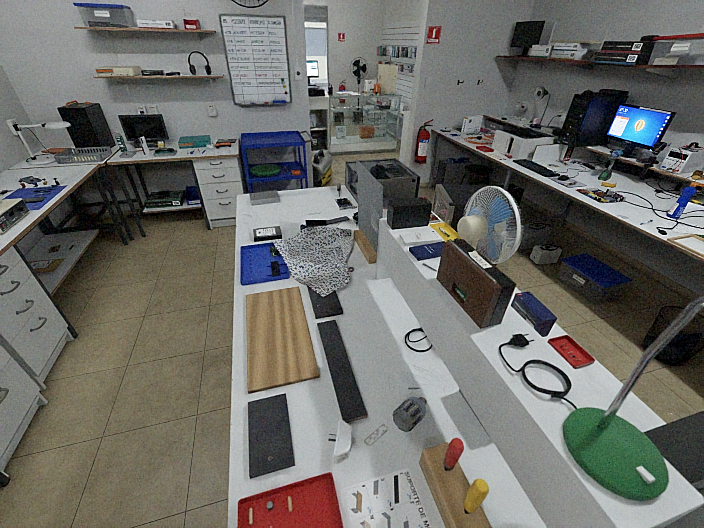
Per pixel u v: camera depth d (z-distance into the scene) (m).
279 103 3.355
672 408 1.808
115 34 2.780
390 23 6.971
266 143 3.098
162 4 2.756
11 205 1.827
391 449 0.841
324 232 1.719
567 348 1.123
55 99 2.909
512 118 3.767
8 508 1.375
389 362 1.068
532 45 3.416
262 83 3.270
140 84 3.016
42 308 1.882
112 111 3.071
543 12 3.472
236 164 3.106
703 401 1.847
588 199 2.280
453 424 0.899
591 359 1.080
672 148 2.302
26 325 1.747
